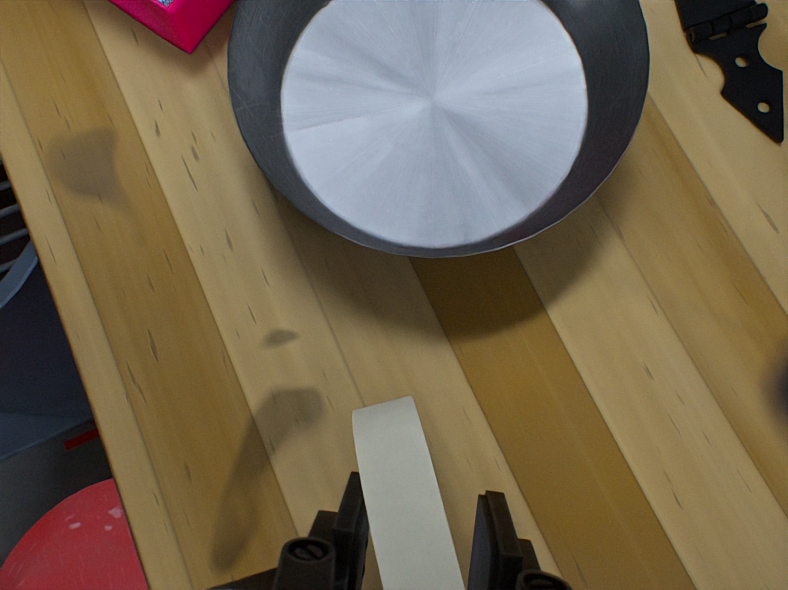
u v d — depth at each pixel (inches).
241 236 10.48
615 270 10.23
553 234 10.39
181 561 9.35
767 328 9.98
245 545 9.38
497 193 10.11
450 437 9.68
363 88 10.57
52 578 28.34
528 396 9.80
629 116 9.25
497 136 10.33
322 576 5.39
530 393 9.81
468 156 10.26
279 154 10.01
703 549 9.27
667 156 10.66
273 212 10.56
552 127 10.35
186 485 9.59
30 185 10.73
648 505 9.41
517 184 10.14
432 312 10.13
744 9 10.98
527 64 10.61
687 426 9.66
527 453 9.60
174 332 10.13
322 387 9.88
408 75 10.61
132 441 9.75
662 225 10.39
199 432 9.76
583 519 9.38
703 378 9.82
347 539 6.01
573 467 9.55
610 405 9.75
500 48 10.69
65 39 11.34
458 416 9.74
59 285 10.33
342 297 10.21
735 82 10.83
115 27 11.38
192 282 10.31
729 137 10.71
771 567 9.21
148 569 9.34
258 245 10.43
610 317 10.06
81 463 44.30
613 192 10.53
